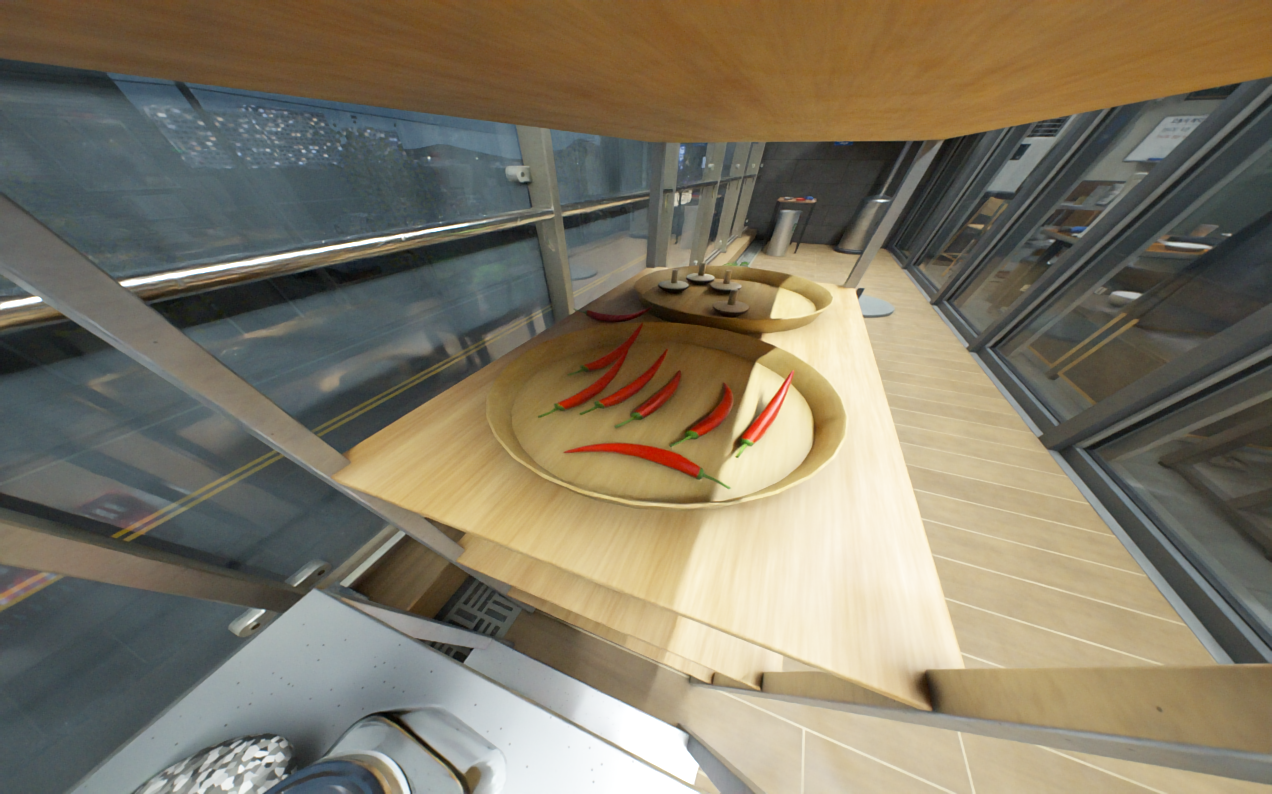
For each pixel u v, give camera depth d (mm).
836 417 304
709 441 306
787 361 394
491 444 307
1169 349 1381
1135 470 1307
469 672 265
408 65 132
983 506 1164
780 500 258
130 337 163
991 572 976
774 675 343
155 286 365
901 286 3254
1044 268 2533
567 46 108
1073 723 110
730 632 186
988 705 137
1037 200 2151
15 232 131
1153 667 98
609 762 225
